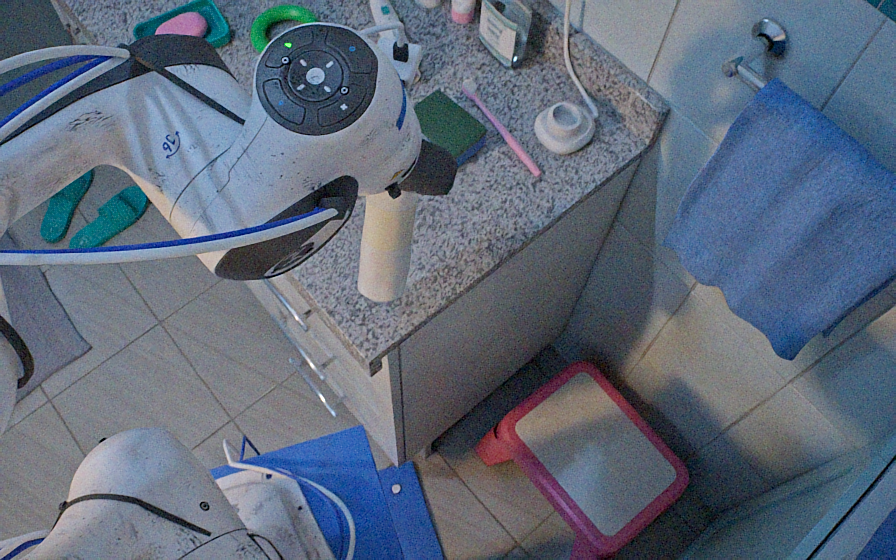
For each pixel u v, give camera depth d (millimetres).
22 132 437
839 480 1054
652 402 1566
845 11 711
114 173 2001
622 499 1459
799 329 920
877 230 741
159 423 1713
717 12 838
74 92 465
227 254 481
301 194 478
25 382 411
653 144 1060
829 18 730
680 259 1039
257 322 1826
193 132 477
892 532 826
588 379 1564
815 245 813
